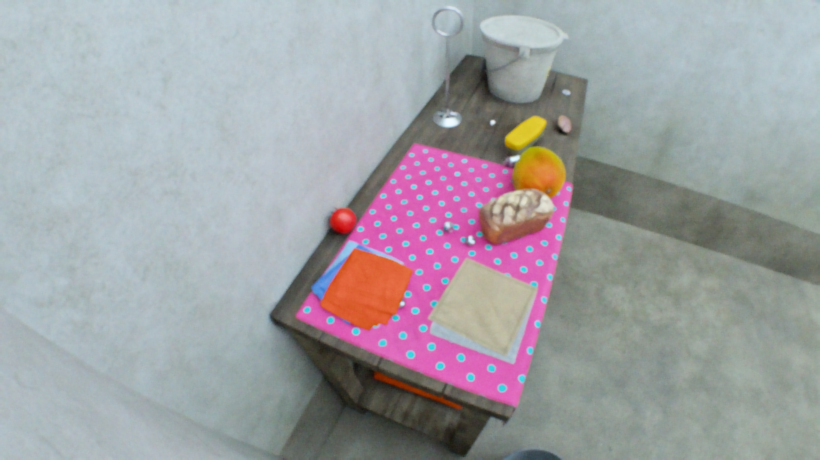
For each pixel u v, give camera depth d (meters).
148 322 0.458
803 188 1.262
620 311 1.561
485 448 1.227
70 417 0.181
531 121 1.070
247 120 0.550
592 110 1.543
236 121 0.529
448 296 0.757
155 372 0.483
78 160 0.316
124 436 0.231
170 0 0.357
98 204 0.353
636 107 1.437
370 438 1.266
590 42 1.334
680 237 1.791
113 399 0.312
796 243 1.449
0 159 0.237
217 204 0.541
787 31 0.927
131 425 0.274
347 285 0.754
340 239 0.870
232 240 0.594
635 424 1.228
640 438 1.190
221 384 0.643
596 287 1.653
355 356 0.682
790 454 1.025
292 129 0.662
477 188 0.964
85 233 0.344
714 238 1.689
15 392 0.145
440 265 0.812
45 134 0.274
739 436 1.122
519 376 0.640
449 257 0.825
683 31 1.132
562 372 1.401
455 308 0.738
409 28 0.969
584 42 1.345
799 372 1.243
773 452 1.048
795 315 1.434
